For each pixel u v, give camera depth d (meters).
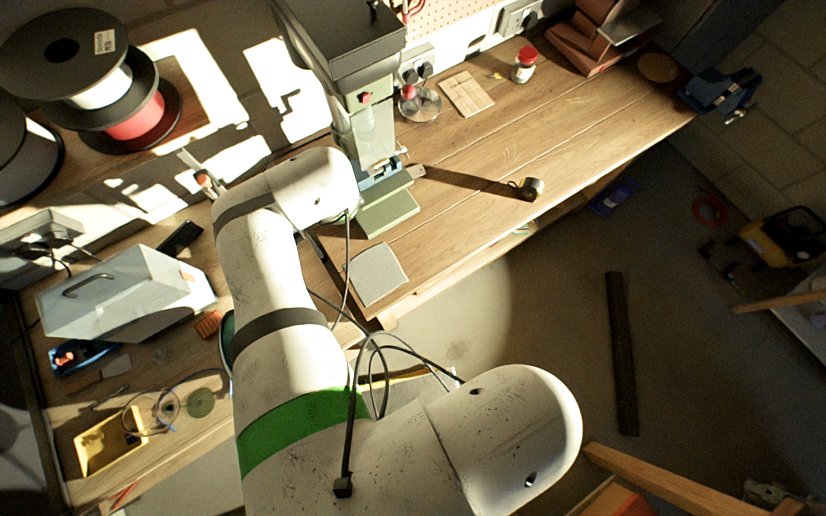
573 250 1.919
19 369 0.882
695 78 1.091
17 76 0.486
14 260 0.869
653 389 1.678
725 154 1.928
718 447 1.596
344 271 0.927
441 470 0.230
